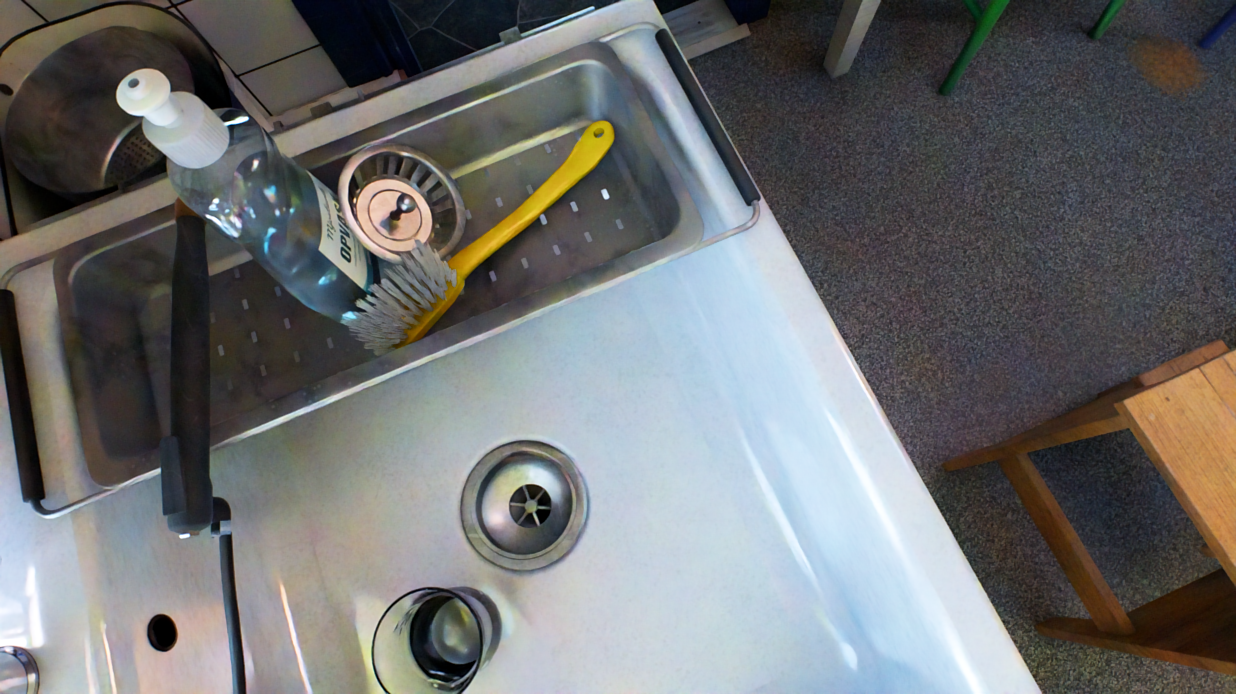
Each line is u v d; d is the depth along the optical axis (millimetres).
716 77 1473
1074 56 1436
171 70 791
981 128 1399
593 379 594
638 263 423
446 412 594
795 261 428
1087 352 1252
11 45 768
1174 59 1420
